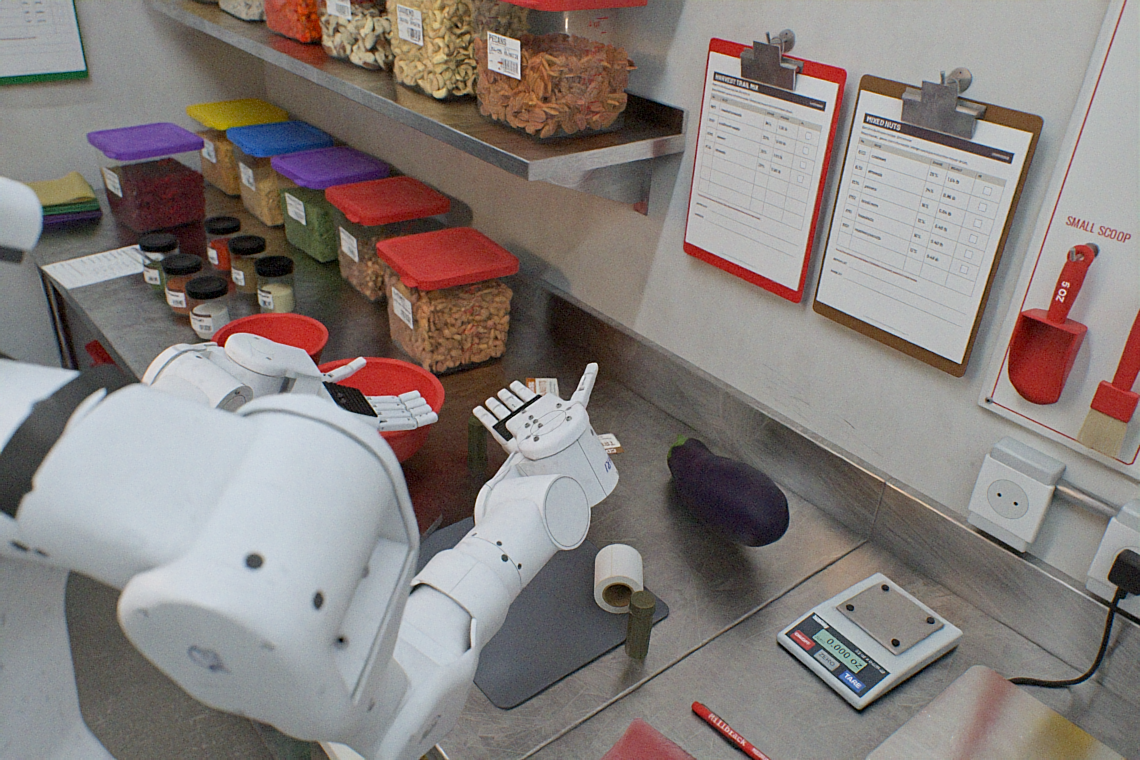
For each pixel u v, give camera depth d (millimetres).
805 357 1348
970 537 1194
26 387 473
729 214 1350
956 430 1190
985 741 853
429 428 1369
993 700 896
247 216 2258
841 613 1151
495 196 1841
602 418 1559
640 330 1614
